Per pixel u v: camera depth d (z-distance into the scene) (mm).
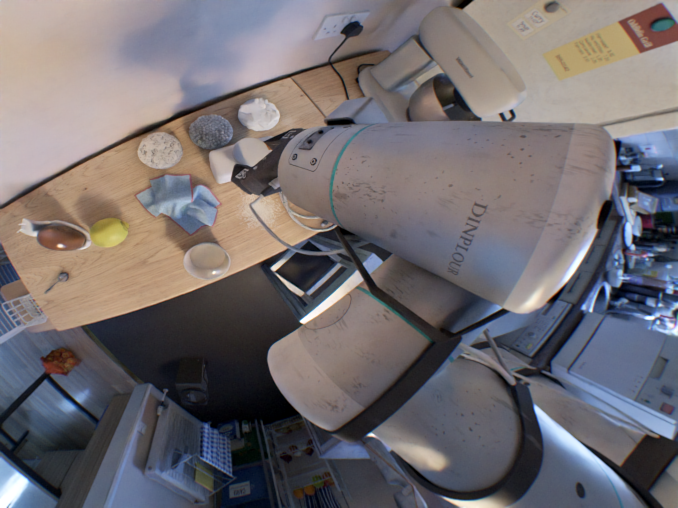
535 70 279
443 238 65
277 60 492
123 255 516
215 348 1283
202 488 482
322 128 173
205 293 1346
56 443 994
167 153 520
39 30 169
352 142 126
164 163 513
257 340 1294
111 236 457
